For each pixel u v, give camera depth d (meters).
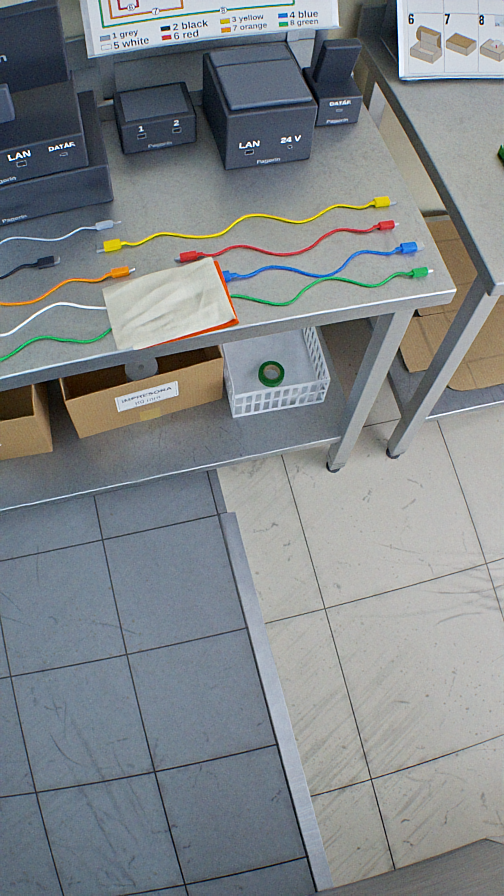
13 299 1.080
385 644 1.789
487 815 1.622
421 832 1.608
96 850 1.571
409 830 1.610
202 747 1.681
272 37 1.323
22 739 1.667
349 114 1.221
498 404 1.808
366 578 1.851
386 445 1.990
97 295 1.086
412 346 1.835
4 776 1.628
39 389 1.638
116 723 1.695
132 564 1.846
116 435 1.727
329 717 1.717
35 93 1.037
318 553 1.873
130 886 1.539
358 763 1.675
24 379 1.050
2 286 1.089
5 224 1.135
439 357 1.489
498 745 1.692
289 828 1.610
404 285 1.112
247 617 1.804
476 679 1.758
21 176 1.047
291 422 1.754
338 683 1.750
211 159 1.198
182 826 1.604
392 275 1.112
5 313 1.071
